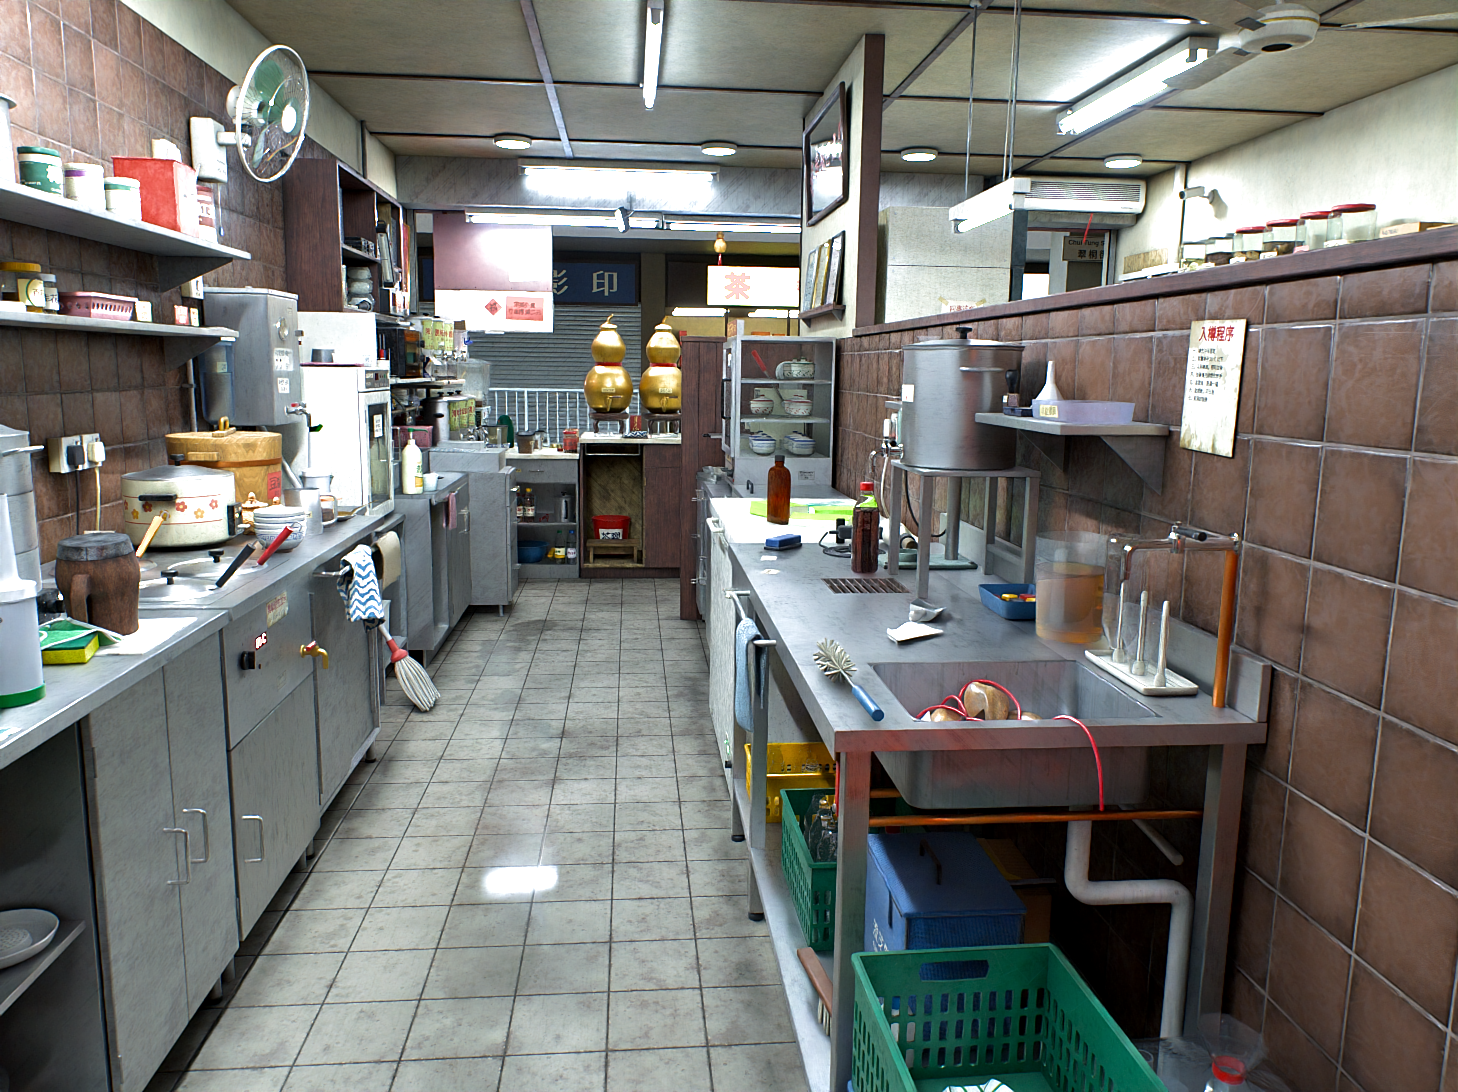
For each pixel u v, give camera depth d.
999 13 3.701
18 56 2.468
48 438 2.590
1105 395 1.971
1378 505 1.252
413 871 2.797
